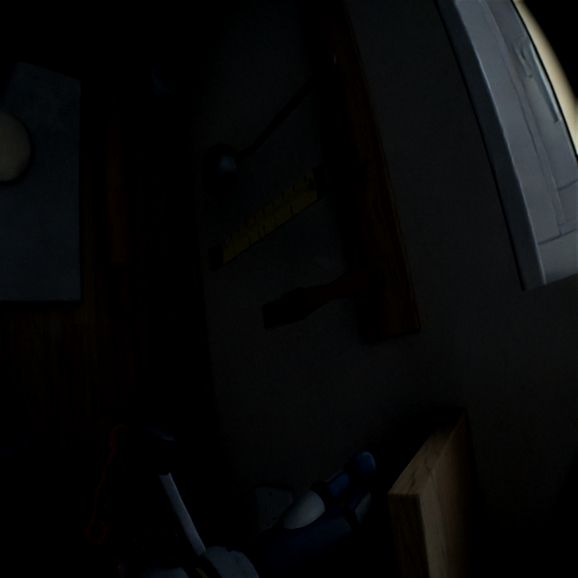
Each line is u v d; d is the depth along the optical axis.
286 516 0.196
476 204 0.319
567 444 0.250
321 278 0.462
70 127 0.556
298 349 0.491
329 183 0.455
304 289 0.410
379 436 0.394
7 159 0.424
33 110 0.502
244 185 0.591
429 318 0.354
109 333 0.565
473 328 0.320
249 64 0.590
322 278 0.461
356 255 0.403
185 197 0.708
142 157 0.697
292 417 0.497
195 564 0.161
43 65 0.541
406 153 0.375
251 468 0.563
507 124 0.431
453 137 0.335
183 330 0.692
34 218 0.481
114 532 0.493
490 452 0.303
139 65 0.705
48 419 0.456
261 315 0.552
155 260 0.673
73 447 0.476
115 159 0.590
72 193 0.541
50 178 0.512
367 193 0.393
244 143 0.594
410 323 0.353
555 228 0.388
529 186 0.412
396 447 0.377
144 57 0.690
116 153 0.594
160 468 0.160
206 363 0.653
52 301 0.485
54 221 0.507
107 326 0.565
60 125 0.541
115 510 0.504
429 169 0.355
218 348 0.640
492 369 0.306
